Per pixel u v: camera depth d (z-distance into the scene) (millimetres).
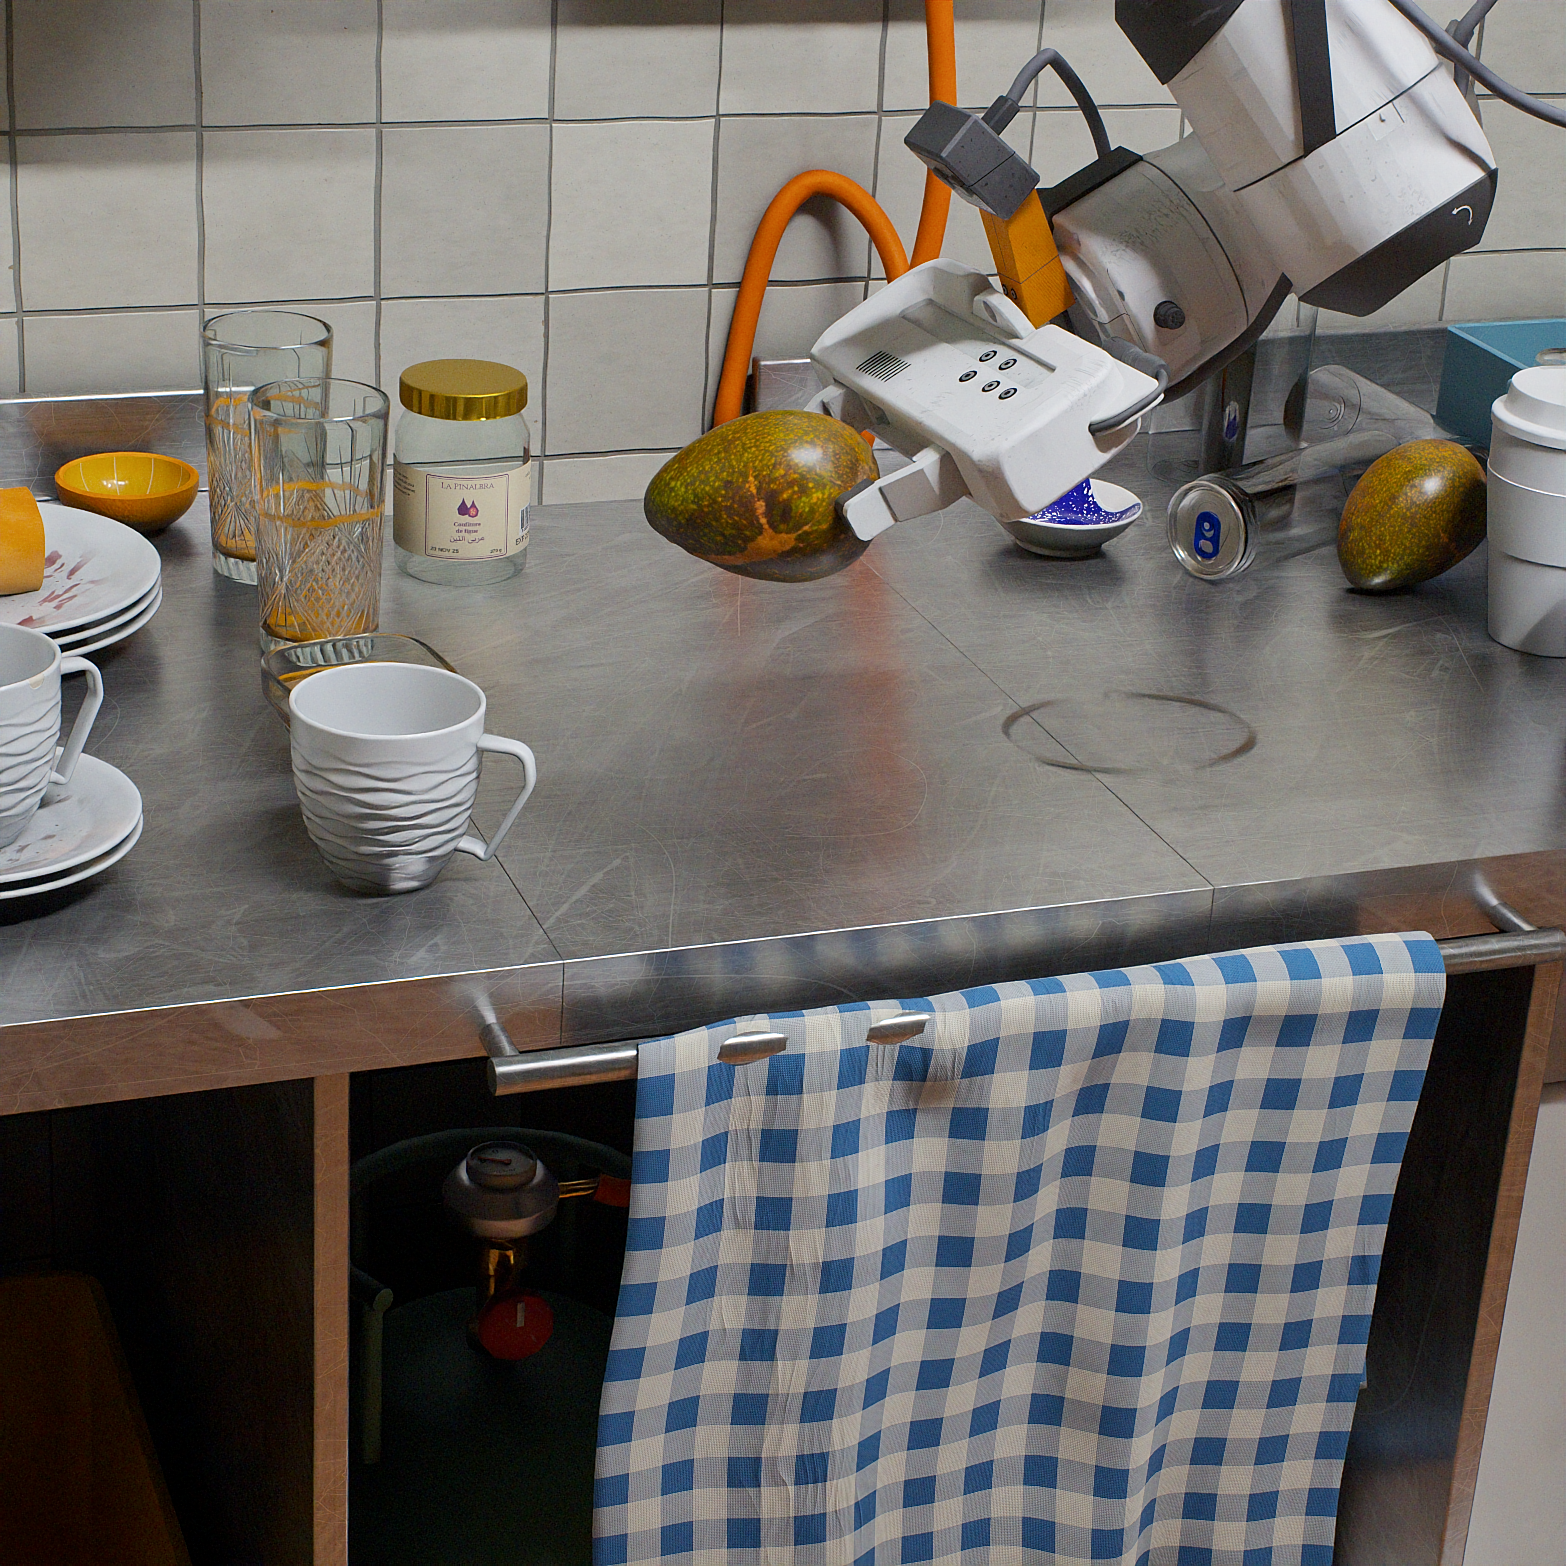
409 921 1395
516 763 1552
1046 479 1314
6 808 1384
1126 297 1365
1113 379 1320
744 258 1958
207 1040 1326
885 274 1943
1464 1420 1685
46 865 1373
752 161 1935
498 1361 1807
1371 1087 1483
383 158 1858
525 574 1783
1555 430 1701
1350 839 1526
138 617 1641
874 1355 1444
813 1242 1406
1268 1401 1541
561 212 1907
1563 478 1704
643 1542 1442
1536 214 2137
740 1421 1436
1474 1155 1649
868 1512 1481
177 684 1616
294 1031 1338
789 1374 1429
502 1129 1880
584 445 1970
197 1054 1327
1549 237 2147
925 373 1389
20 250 1808
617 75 1886
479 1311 1810
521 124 1878
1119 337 1363
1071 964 1460
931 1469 1492
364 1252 1855
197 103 1809
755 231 1953
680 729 1600
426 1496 1752
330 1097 1380
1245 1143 1478
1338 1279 1524
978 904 1441
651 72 1892
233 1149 1570
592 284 1931
